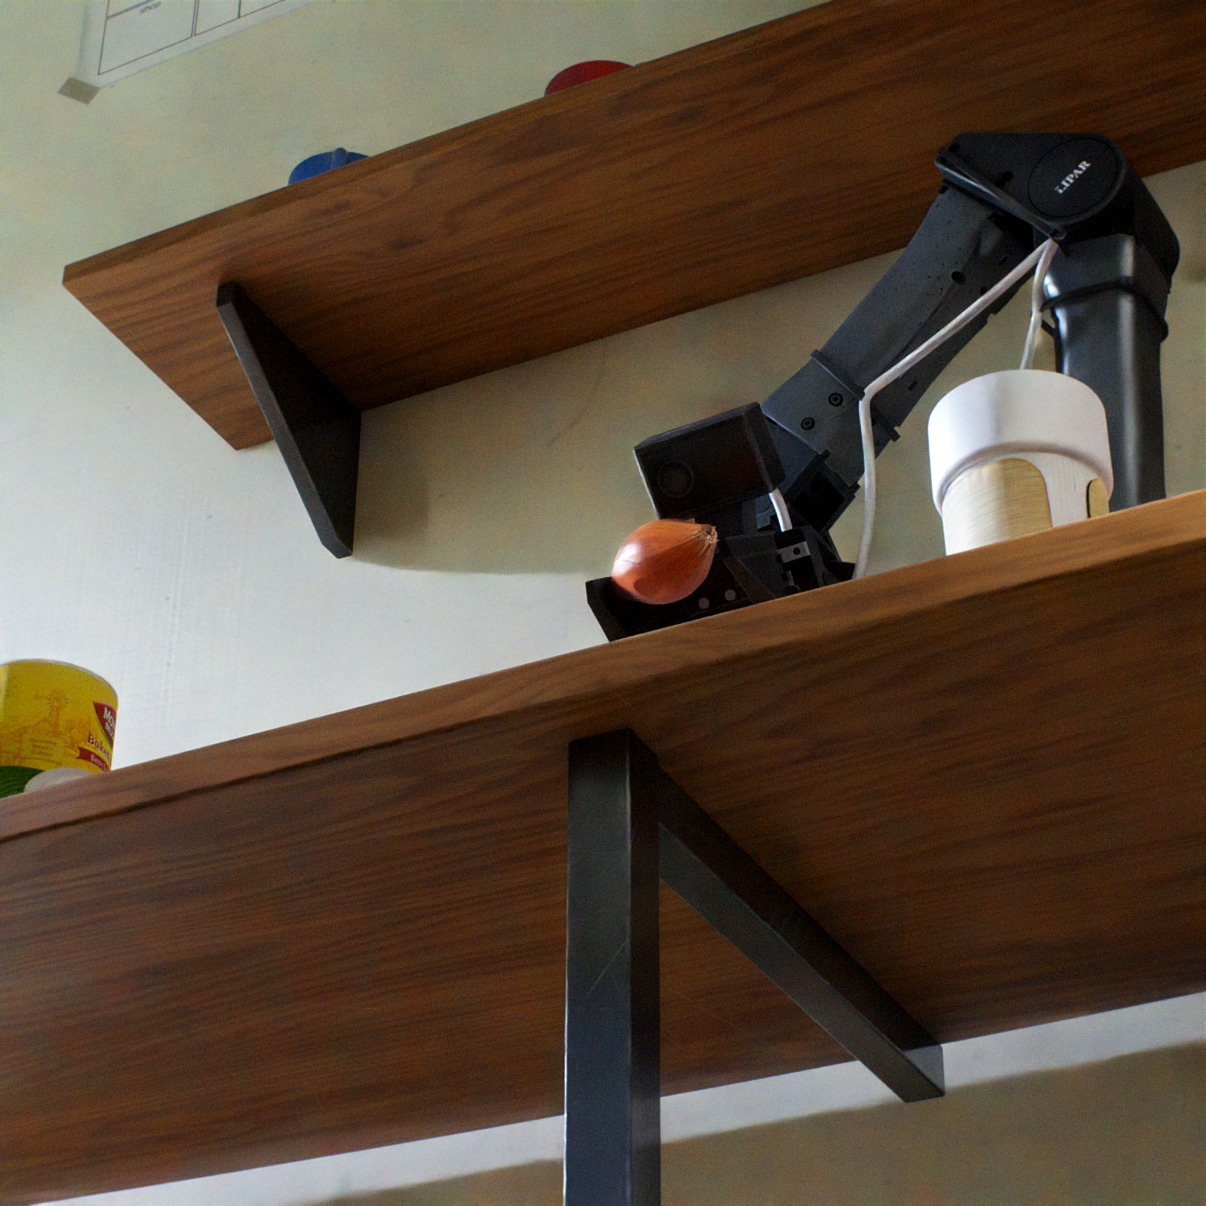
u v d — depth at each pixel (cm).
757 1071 150.3
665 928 134.7
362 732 120.2
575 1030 111.3
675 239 177.5
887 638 111.5
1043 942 136.1
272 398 182.6
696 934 135.3
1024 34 160.9
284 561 190.3
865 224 176.1
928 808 124.0
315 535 190.2
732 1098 153.7
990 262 154.0
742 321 181.6
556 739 118.7
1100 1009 143.2
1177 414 162.1
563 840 126.7
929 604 109.8
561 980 140.0
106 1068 150.8
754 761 120.3
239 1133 158.9
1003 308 172.0
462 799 123.4
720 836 124.9
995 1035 148.0
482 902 132.3
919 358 150.4
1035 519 116.3
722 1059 148.8
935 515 166.7
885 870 129.3
